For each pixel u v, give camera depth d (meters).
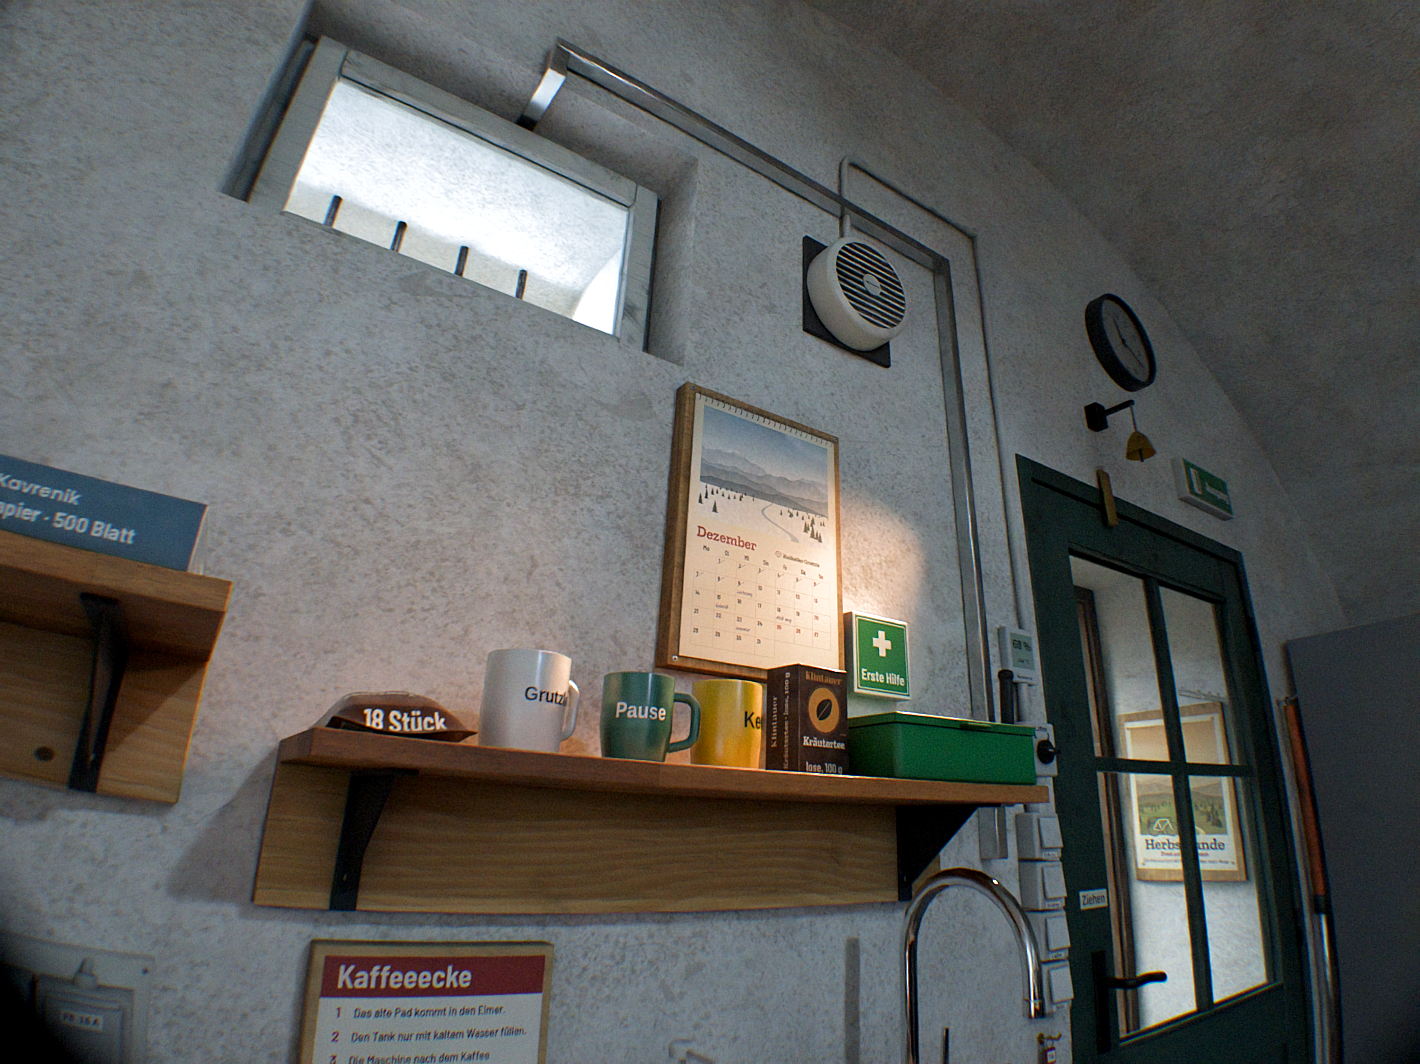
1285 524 2.566
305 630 0.787
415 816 0.762
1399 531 2.469
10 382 0.688
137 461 0.741
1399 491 2.427
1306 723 2.076
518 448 1.001
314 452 0.851
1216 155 2.101
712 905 0.914
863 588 1.280
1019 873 1.270
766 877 0.969
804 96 1.669
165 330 0.795
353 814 0.725
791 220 1.495
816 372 1.390
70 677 0.626
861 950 1.046
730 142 1.417
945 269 1.702
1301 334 2.362
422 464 0.921
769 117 1.567
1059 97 2.072
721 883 0.931
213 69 0.914
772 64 1.639
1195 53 1.888
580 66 1.275
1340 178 2.015
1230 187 2.155
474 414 0.981
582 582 0.991
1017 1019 1.164
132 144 0.828
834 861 1.035
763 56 1.630
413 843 0.752
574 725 0.809
